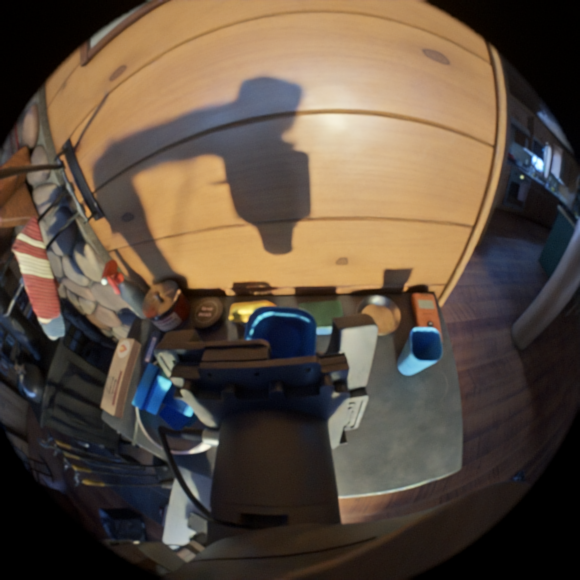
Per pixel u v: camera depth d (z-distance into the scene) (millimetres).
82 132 170
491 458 388
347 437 292
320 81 171
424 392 310
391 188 285
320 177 292
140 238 417
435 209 293
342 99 188
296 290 512
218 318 472
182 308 495
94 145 209
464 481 388
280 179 302
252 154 270
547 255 920
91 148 211
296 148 259
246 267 467
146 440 302
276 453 60
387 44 94
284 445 63
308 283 489
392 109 183
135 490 545
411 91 149
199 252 442
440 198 273
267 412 77
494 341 881
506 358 765
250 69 159
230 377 77
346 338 92
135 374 419
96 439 509
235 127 235
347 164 268
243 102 202
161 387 291
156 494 568
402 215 319
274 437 66
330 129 229
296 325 259
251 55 139
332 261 428
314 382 80
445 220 303
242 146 260
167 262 478
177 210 356
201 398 77
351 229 361
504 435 438
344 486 227
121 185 300
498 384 690
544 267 1009
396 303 455
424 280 435
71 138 167
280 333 276
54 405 335
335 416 85
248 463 56
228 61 145
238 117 221
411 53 93
